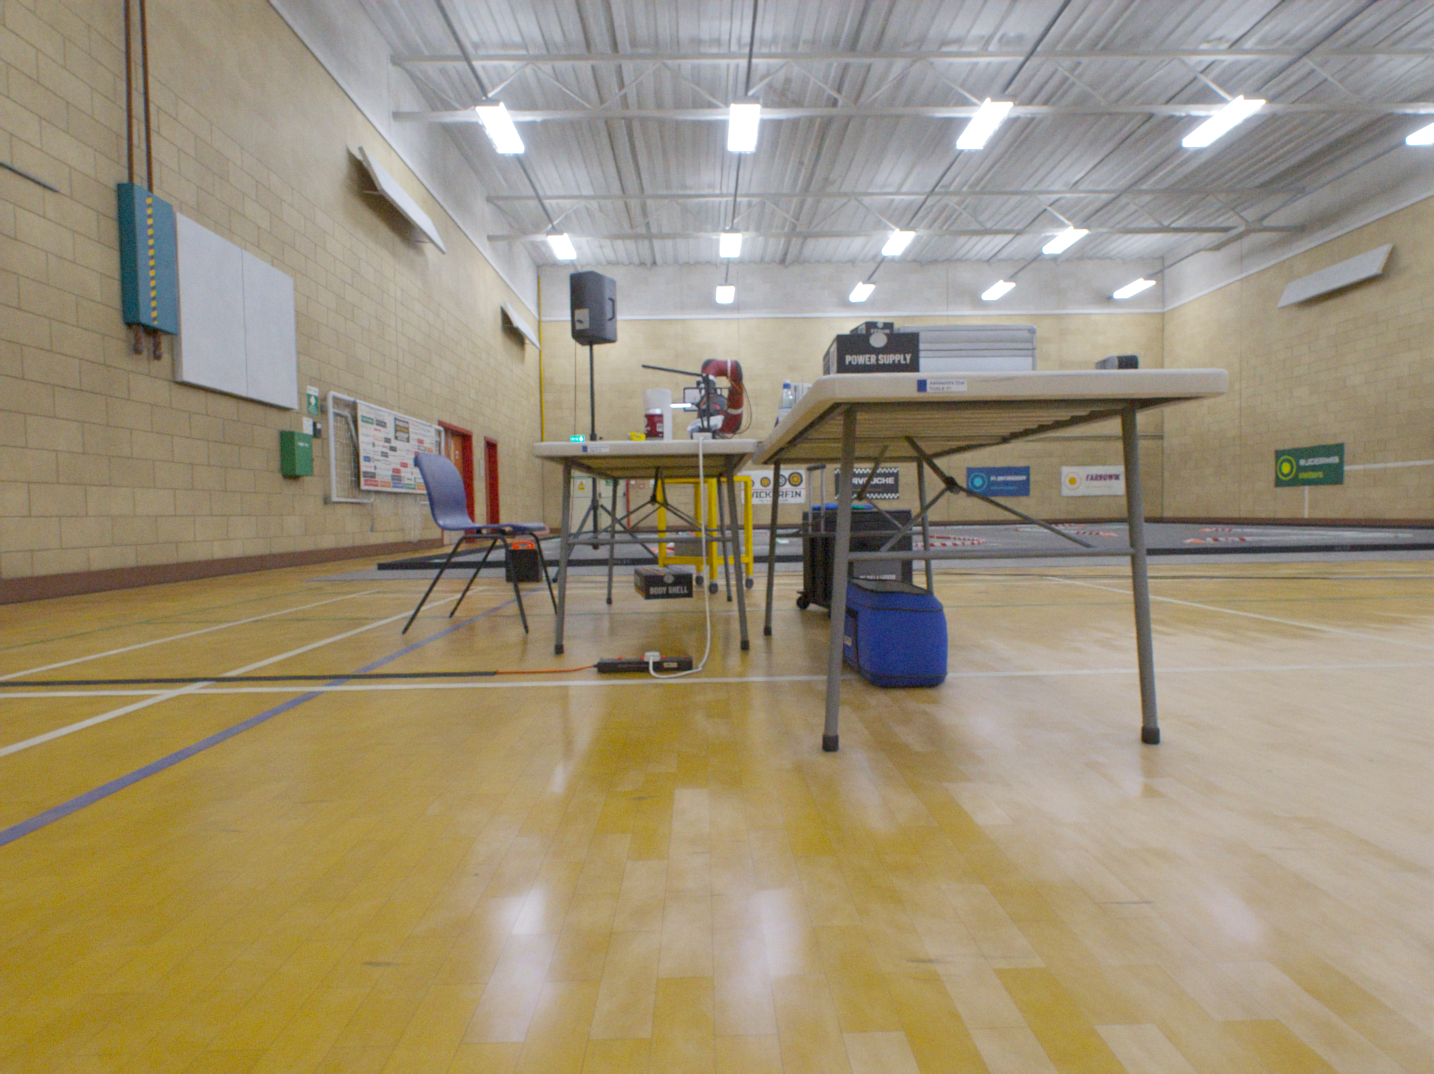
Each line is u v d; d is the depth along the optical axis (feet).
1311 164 49.632
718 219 57.131
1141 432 68.541
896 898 3.092
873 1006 2.422
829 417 5.091
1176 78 39.622
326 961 2.723
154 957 2.767
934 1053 2.208
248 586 18.482
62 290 16.908
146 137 19.266
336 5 30.168
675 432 67.797
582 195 51.274
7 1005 2.506
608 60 35.621
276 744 5.377
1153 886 3.152
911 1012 2.390
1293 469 53.513
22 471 15.811
